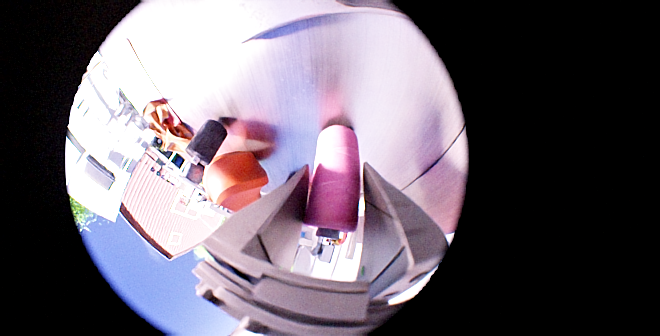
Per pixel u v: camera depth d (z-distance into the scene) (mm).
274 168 239
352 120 98
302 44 61
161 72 107
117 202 1030
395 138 85
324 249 577
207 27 58
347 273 332
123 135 1125
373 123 88
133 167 1380
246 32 55
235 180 164
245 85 108
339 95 84
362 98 76
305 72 80
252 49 74
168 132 208
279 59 77
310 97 97
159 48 73
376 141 102
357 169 79
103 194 770
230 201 167
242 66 90
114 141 976
